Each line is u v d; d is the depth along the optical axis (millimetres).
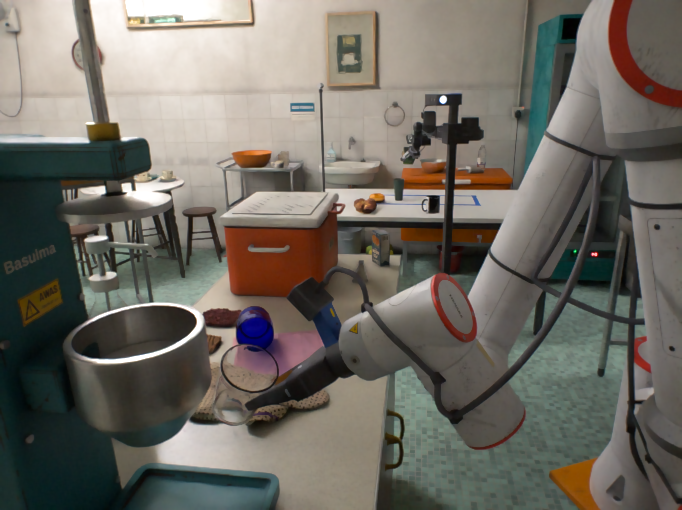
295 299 609
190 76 4297
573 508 1805
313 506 707
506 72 3933
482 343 598
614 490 642
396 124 4171
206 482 720
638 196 410
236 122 4360
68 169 452
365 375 576
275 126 4322
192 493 701
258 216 1348
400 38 3965
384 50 4009
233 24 4112
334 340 610
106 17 4242
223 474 721
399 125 4170
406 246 3916
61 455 576
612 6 339
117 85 4414
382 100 4127
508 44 3869
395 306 543
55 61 4426
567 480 695
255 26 4092
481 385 529
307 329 1218
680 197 380
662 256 406
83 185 2886
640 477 603
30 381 511
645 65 344
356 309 1321
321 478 757
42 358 522
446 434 2194
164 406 496
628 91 372
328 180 4044
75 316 593
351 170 3945
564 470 712
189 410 523
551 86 3327
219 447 827
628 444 611
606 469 649
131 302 3621
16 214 502
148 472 736
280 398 629
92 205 458
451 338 510
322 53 4084
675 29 333
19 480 525
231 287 1432
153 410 491
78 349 530
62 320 571
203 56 4228
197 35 4181
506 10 3798
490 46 3891
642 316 3238
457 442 2144
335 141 4290
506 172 3849
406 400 2433
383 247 1609
